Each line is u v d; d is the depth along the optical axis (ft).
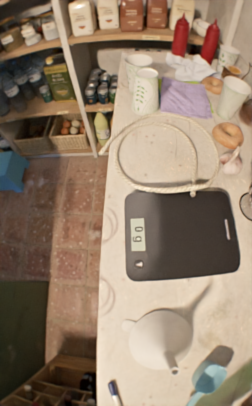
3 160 4.081
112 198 1.249
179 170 1.321
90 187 4.596
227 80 1.298
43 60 3.216
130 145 1.410
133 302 1.009
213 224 1.109
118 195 1.256
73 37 1.999
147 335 0.836
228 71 1.595
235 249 1.046
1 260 3.929
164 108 1.537
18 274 3.818
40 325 3.140
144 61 1.434
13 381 1.825
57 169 4.820
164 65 1.890
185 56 2.012
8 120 3.409
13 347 2.133
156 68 1.858
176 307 0.990
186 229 1.102
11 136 4.179
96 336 3.346
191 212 1.141
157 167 1.332
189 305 0.991
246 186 1.269
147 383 0.814
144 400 0.763
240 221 1.171
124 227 1.175
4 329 2.032
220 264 1.017
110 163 1.351
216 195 1.181
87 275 3.833
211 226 1.105
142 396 0.776
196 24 1.844
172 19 1.884
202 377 0.799
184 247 1.063
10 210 4.412
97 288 3.730
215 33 1.462
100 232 4.180
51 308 3.555
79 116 5.007
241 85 1.290
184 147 1.399
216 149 1.354
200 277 1.050
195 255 1.044
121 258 1.105
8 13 1.858
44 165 4.887
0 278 3.767
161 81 1.664
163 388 0.795
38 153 4.653
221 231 1.091
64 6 1.561
